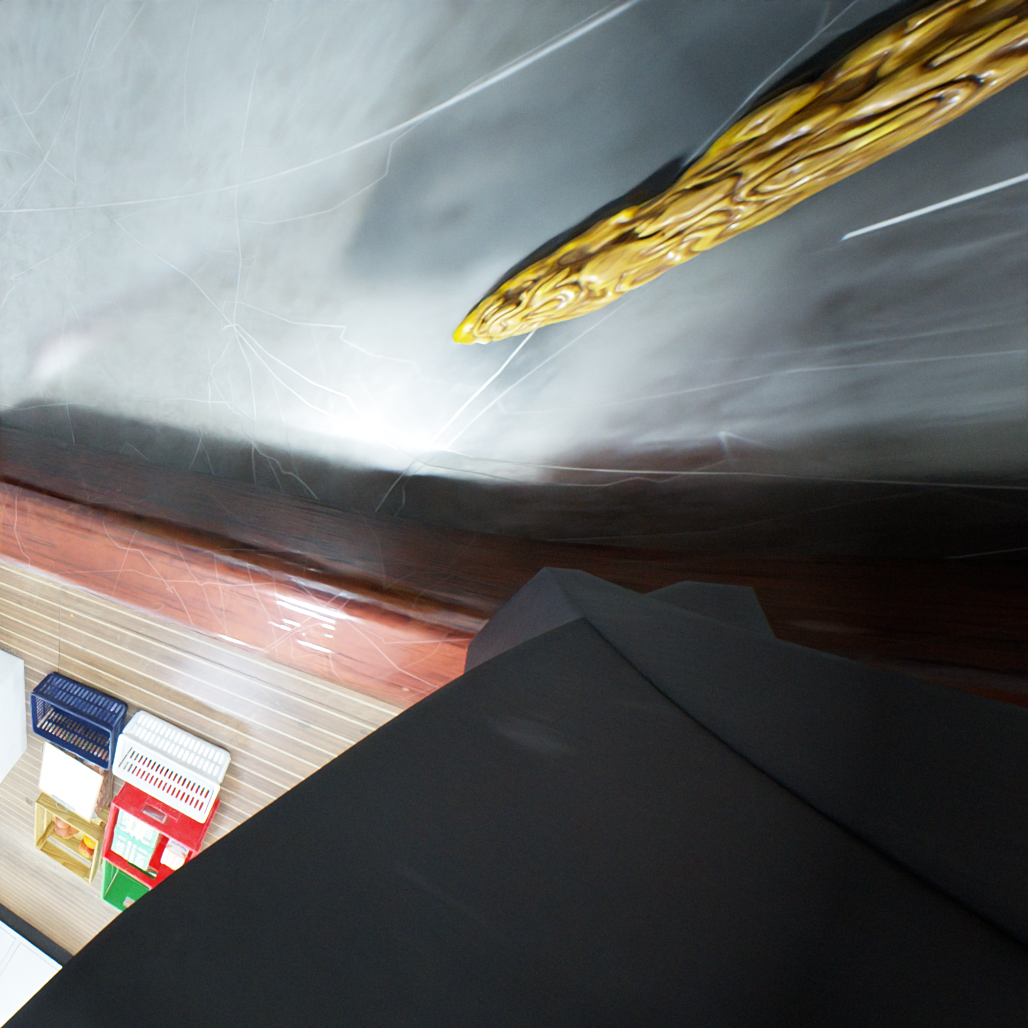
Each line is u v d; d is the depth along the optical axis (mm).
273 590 143
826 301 118
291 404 152
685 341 122
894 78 106
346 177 126
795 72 111
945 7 106
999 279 116
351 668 142
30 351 189
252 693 1379
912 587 125
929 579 126
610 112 115
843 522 129
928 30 106
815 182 109
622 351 123
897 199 114
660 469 130
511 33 115
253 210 135
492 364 129
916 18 107
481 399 132
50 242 165
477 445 137
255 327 147
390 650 133
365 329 135
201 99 133
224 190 136
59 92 146
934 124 107
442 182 121
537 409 130
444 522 148
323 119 125
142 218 148
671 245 112
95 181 150
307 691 1283
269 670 1311
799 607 122
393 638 131
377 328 134
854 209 114
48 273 171
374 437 146
